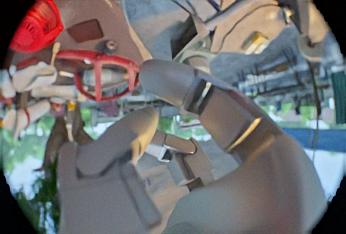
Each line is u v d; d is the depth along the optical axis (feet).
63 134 5.340
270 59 4.805
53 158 3.949
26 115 0.535
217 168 4.122
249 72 7.837
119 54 1.026
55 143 4.373
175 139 0.274
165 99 0.180
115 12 0.444
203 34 0.806
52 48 0.413
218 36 1.130
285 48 3.027
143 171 4.270
